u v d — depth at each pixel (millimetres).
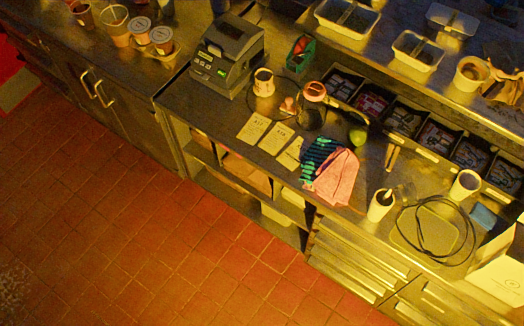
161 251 2297
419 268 1345
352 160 1461
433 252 1346
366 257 1558
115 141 2635
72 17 1902
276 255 2274
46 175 2533
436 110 1614
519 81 1484
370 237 1396
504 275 1141
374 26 1624
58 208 2427
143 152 2386
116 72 1736
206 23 1857
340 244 1606
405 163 1507
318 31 1615
